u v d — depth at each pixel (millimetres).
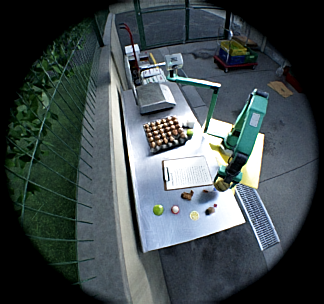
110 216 523
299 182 1629
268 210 1518
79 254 457
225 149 1083
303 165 1744
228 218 780
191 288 1216
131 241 654
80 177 620
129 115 1289
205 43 3973
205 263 1326
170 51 3798
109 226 504
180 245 1441
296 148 1889
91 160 663
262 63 3202
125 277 430
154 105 1218
